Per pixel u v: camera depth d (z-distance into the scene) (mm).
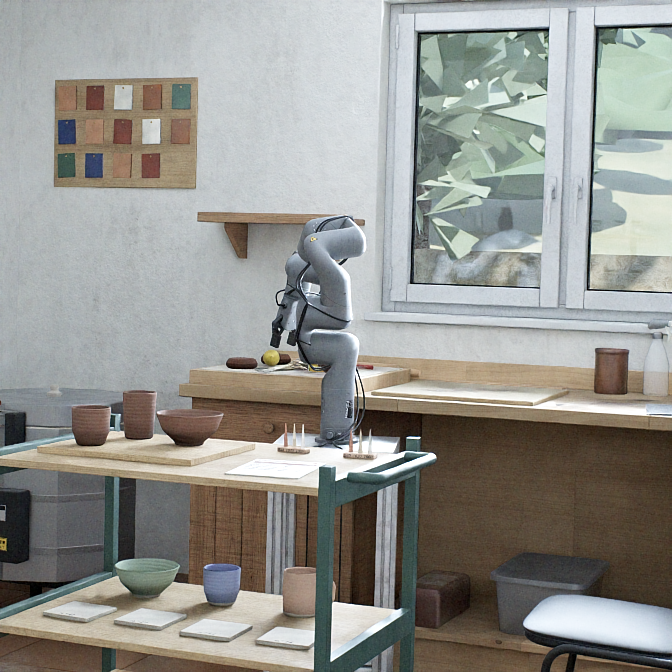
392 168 5177
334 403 4196
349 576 4520
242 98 5299
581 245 4918
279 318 4572
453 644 4502
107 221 5530
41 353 5665
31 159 5642
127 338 5521
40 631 2975
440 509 5056
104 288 5548
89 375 5590
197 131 5372
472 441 5002
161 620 3043
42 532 4771
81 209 5570
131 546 5009
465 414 4307
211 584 3200
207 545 4699
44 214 5632
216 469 2918
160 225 5447
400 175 5144
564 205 4955
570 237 4930
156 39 5418
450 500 5041
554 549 4913
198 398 4686
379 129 5119
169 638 2940
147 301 5482
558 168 4935
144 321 5491
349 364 4194
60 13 5565
